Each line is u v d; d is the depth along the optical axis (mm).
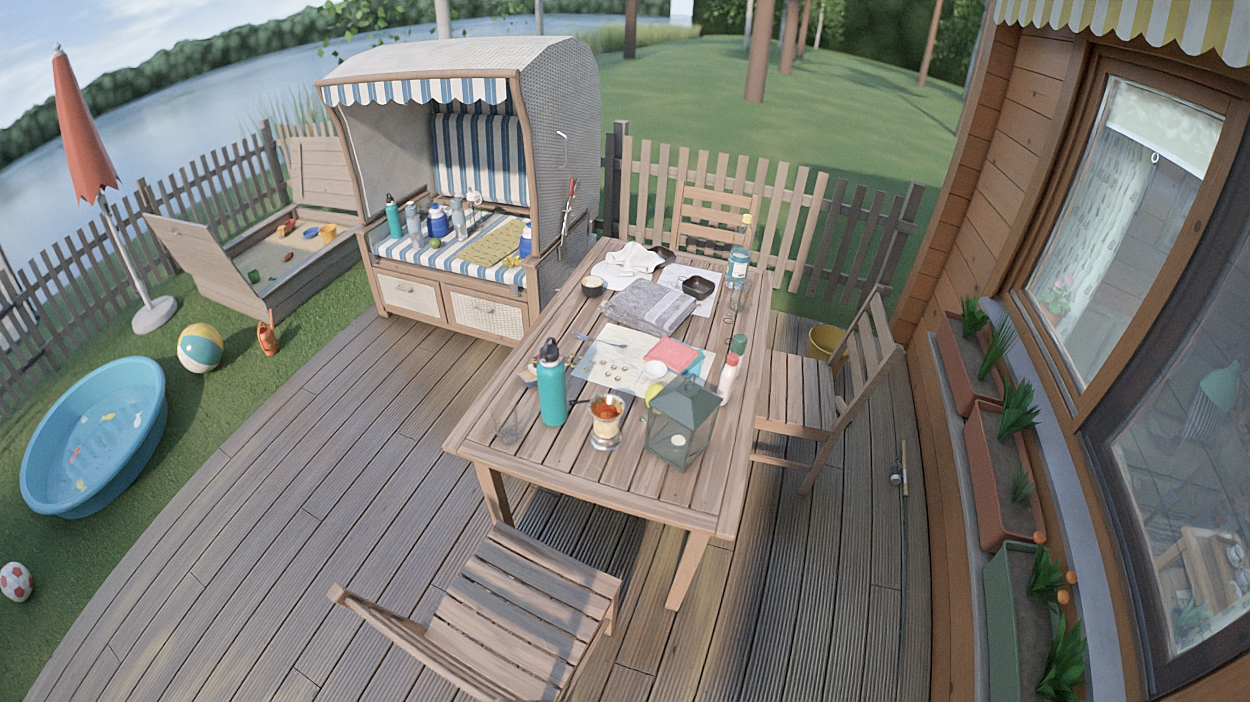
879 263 2791
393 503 1858
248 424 2097
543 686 1004
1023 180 1534
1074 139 1176
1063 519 911
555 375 1180
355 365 2499
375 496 1876
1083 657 632
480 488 1956
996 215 1779
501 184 2773
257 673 1197
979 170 1983
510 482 1993
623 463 1218
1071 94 1114
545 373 1176
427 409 2284
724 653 1453
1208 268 568
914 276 2525
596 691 1346
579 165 2353
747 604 1599
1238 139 413
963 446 1433
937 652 1345
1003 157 1729
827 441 1730
